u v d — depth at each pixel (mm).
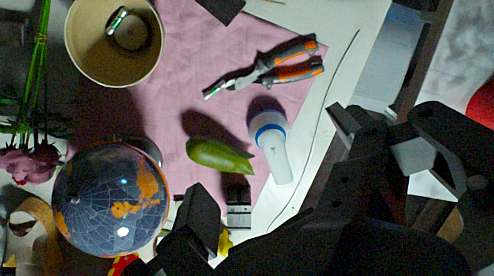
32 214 672
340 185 87
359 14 582
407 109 667
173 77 619
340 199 82
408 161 105
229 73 620
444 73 614
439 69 610
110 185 458
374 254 69
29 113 637
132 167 490
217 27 585
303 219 94
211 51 602
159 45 559
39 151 557
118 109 641
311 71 603
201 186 165
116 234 461
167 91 630
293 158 697
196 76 620
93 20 535
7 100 473
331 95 644
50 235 714
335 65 620
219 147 618
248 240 102
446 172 100
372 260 68
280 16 581
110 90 625
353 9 578
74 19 488
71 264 806
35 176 557
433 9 1395
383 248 69
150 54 577
